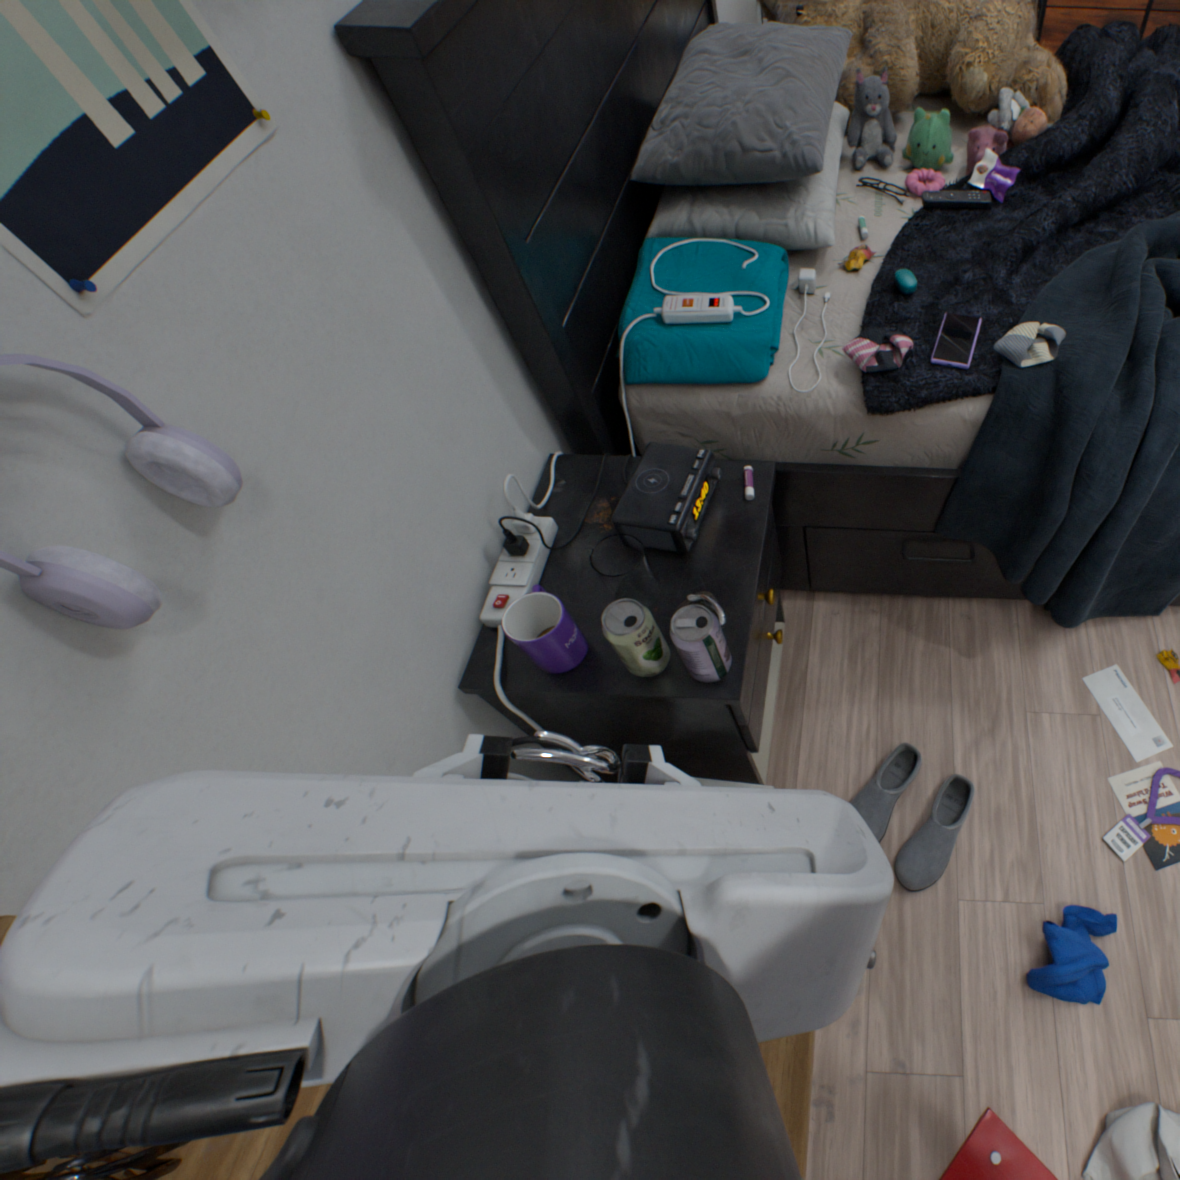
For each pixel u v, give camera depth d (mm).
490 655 911
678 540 966
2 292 423
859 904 175
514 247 872
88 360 470
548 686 888
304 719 663
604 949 115
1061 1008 1197
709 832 196
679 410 1173
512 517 897
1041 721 1485
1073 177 1491
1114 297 1139
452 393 872
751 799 221
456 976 142
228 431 574
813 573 1531
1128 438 1111
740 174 1201
